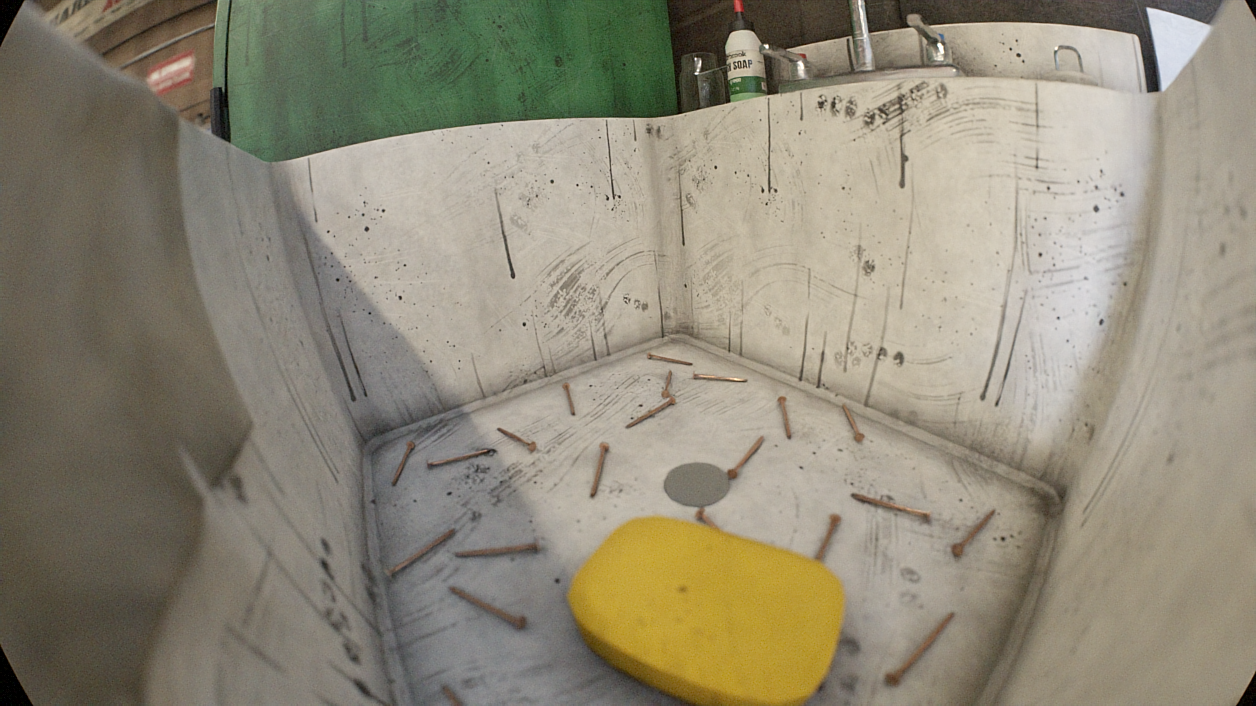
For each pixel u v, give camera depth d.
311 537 0.161
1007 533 0.195
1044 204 0.185
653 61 0.495
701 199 0.486
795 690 0.122
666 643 0.149
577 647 0.187
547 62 0.420
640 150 0.492
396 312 0.380
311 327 0.316
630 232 0.516
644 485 0.313
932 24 0.264
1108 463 0.124
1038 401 0.218
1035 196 0.189
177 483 0.067
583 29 0.427
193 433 0.089
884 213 0.301
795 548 0.236
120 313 0.057
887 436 0.326
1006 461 0.246
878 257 0.319
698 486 0.304
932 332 0.291
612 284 0.520
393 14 0.302
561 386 0.485
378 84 0.326
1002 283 0.230
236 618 0.070
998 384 0.247
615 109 0.489
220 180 0.149
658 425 0.391
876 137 0.284
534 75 0.418
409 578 0.230
